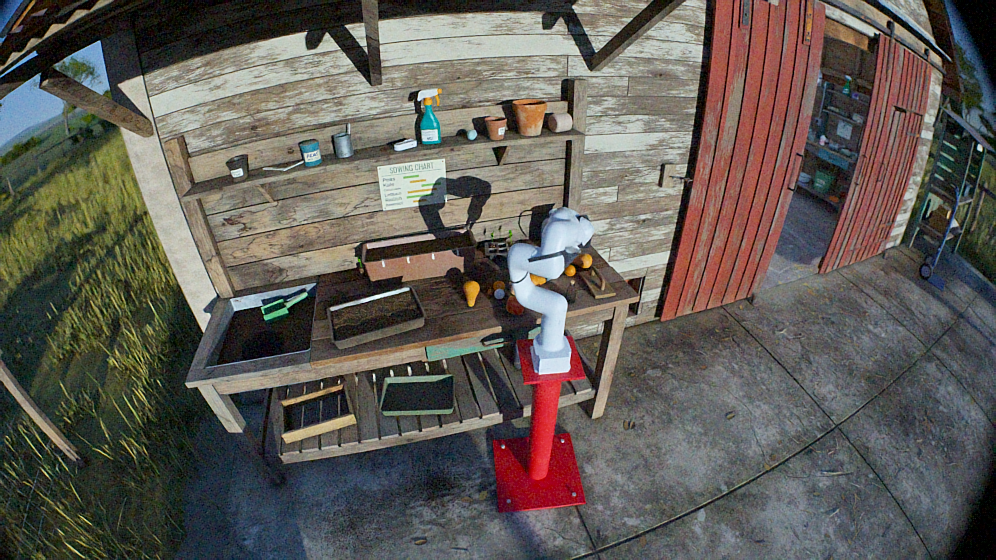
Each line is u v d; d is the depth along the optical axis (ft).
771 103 6.537
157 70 4.145
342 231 6.065
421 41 4.992
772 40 5.773
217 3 3.956
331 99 5.120
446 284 5.971
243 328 5.663
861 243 10.213
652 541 5.153
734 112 6.479
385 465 6.565
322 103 5.115
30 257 15.609
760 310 9.304
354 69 4.980
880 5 5.745
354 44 4.795
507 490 6.079
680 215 7.759
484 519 5.721
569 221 3.972
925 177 19.951
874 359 7.351
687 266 8.319
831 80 13.262
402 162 5.725
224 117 4.811
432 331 5.151
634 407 7.299
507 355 7.477
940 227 9.977
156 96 4.322
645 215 7.535
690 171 7.225
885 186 9.094
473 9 4.897
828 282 10.077
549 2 5.039
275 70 4.690
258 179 4.758
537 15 5.117
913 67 6.742
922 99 7.513
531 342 5.059
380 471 6.467
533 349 4.723
